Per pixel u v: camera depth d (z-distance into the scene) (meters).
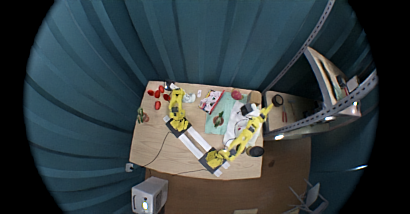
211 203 1.041
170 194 1.089
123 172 0.758
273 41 0.487
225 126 0.765
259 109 0.818
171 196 1.076
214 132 0.748
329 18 0.149
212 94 0.802
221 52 0.674
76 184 0.193
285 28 0.375
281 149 1.322
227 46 0.592
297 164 1.179
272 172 1.185
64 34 0.143
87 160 0.395
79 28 0.238
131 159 0.646
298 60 0.543
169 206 0.999
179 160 0.667
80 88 0.389
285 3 0.263
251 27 0.440
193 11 0.405
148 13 0.408
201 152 0.693
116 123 0.750
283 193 0.991
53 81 0.159
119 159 0.776
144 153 0.674
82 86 0.406
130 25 0.484
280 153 1.297
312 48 0.397
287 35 0.408
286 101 0.892
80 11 0.177
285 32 0.396
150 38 0.566
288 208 0.810
